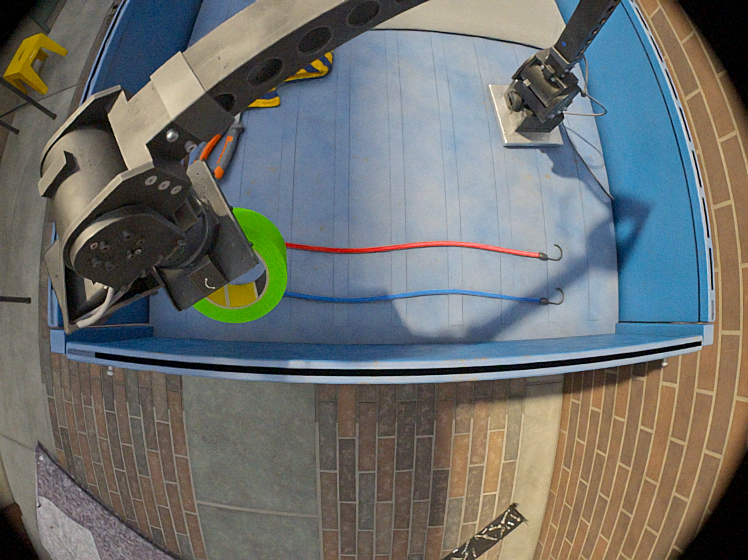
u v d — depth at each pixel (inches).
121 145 5.76
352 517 43.56
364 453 44.25
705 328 14.70
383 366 14.76
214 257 12.77
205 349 19.02
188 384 44.98
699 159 19.42
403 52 26.58
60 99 48.59
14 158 47.90
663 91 16.59
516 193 25.67
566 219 25.52
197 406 44.77
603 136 25.86
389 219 25.55
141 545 41.12
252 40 5.44
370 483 43.96
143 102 5.71
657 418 24.67
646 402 26.83
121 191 5.50
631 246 23.62
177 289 12.83
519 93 22.61
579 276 25.21
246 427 44.57
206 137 6.68
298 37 5.61
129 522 43.15
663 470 21.86
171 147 6.30
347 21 5.84
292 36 5.50
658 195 19.75
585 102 26.31
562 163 25.85
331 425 44.58
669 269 19.07
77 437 44.23
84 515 41.56
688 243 16.95
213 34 5.54
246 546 43.15
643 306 22.09
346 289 25.18
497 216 25.55
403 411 44.65
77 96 48.53
